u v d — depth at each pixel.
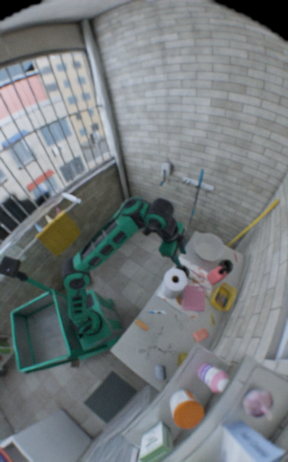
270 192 0.776
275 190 0.733
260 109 0.429
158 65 0.540
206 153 0.944
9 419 0.875
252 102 0.429
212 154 0.916
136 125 1.113
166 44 0.366
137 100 0.883
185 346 0.696
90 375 1.299
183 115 0.801
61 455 0.439
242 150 0.726
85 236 1.914
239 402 0.129
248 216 1.076
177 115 0.828
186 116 0.795
